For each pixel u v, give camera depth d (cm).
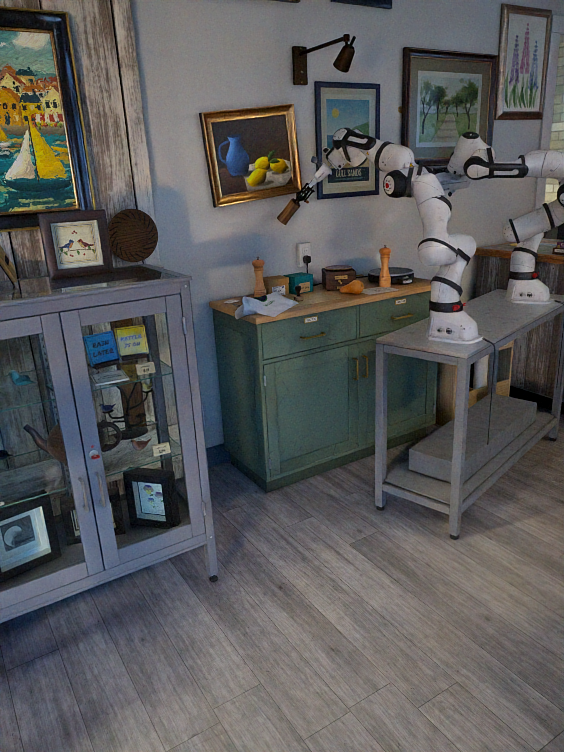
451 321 223.0
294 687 171.0
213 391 293.2
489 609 197.0
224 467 302.1
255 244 284.6
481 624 190.7
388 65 298.6
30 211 222.4
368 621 194.5
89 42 220.7
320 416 276.0
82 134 224.0
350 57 242.4
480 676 171.5
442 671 173.8
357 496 269.0
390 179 226.2
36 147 218.4
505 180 365.4
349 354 274.9
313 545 235.4
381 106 302.7
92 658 185.1
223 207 270.9
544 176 245.2
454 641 184.5
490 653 179.3
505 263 349.3
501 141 354.9
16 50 207.3
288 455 271.7
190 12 241.4
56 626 199.3
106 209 239.4
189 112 251.6
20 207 220.7
